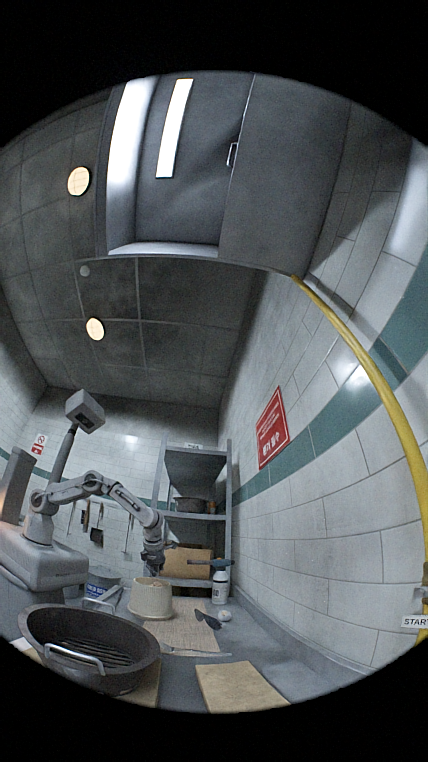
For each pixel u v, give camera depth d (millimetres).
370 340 282
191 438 2248
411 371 190
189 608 442
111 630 136
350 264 313
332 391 398
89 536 1307
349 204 250
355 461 289
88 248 1040
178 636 231
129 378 2190
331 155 184
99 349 1850
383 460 224
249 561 644
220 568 630
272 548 501
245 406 1205
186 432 2290
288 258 497
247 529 776
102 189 299
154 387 2300
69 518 1361
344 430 339
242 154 244
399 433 169
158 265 1224
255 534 671
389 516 174
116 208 443
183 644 193
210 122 230
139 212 590
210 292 1401
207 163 417
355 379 324
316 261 459
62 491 440
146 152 343
